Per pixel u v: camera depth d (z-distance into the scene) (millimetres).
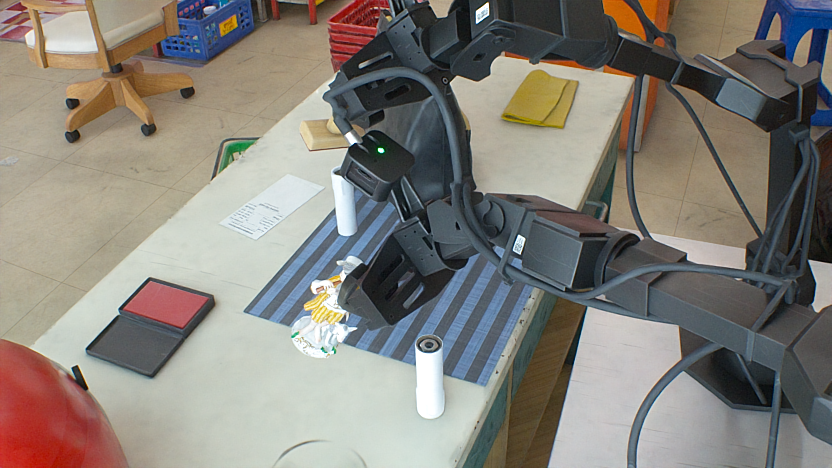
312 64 3728
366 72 615
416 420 838
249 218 1158
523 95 1411
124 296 1025
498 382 886
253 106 3397
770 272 830
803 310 429
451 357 910
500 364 900
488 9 553
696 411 914
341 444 815
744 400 910
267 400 869
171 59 3884
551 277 504
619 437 891
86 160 3095
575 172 1224
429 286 654
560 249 498
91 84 3374
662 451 870
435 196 1125
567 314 1633
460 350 918
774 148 787
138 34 3102
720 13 4136
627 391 948
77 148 3182
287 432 831
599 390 952
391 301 622
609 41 594
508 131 1337
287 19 4242
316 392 877
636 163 2890
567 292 510
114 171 3010
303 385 886
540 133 1328
